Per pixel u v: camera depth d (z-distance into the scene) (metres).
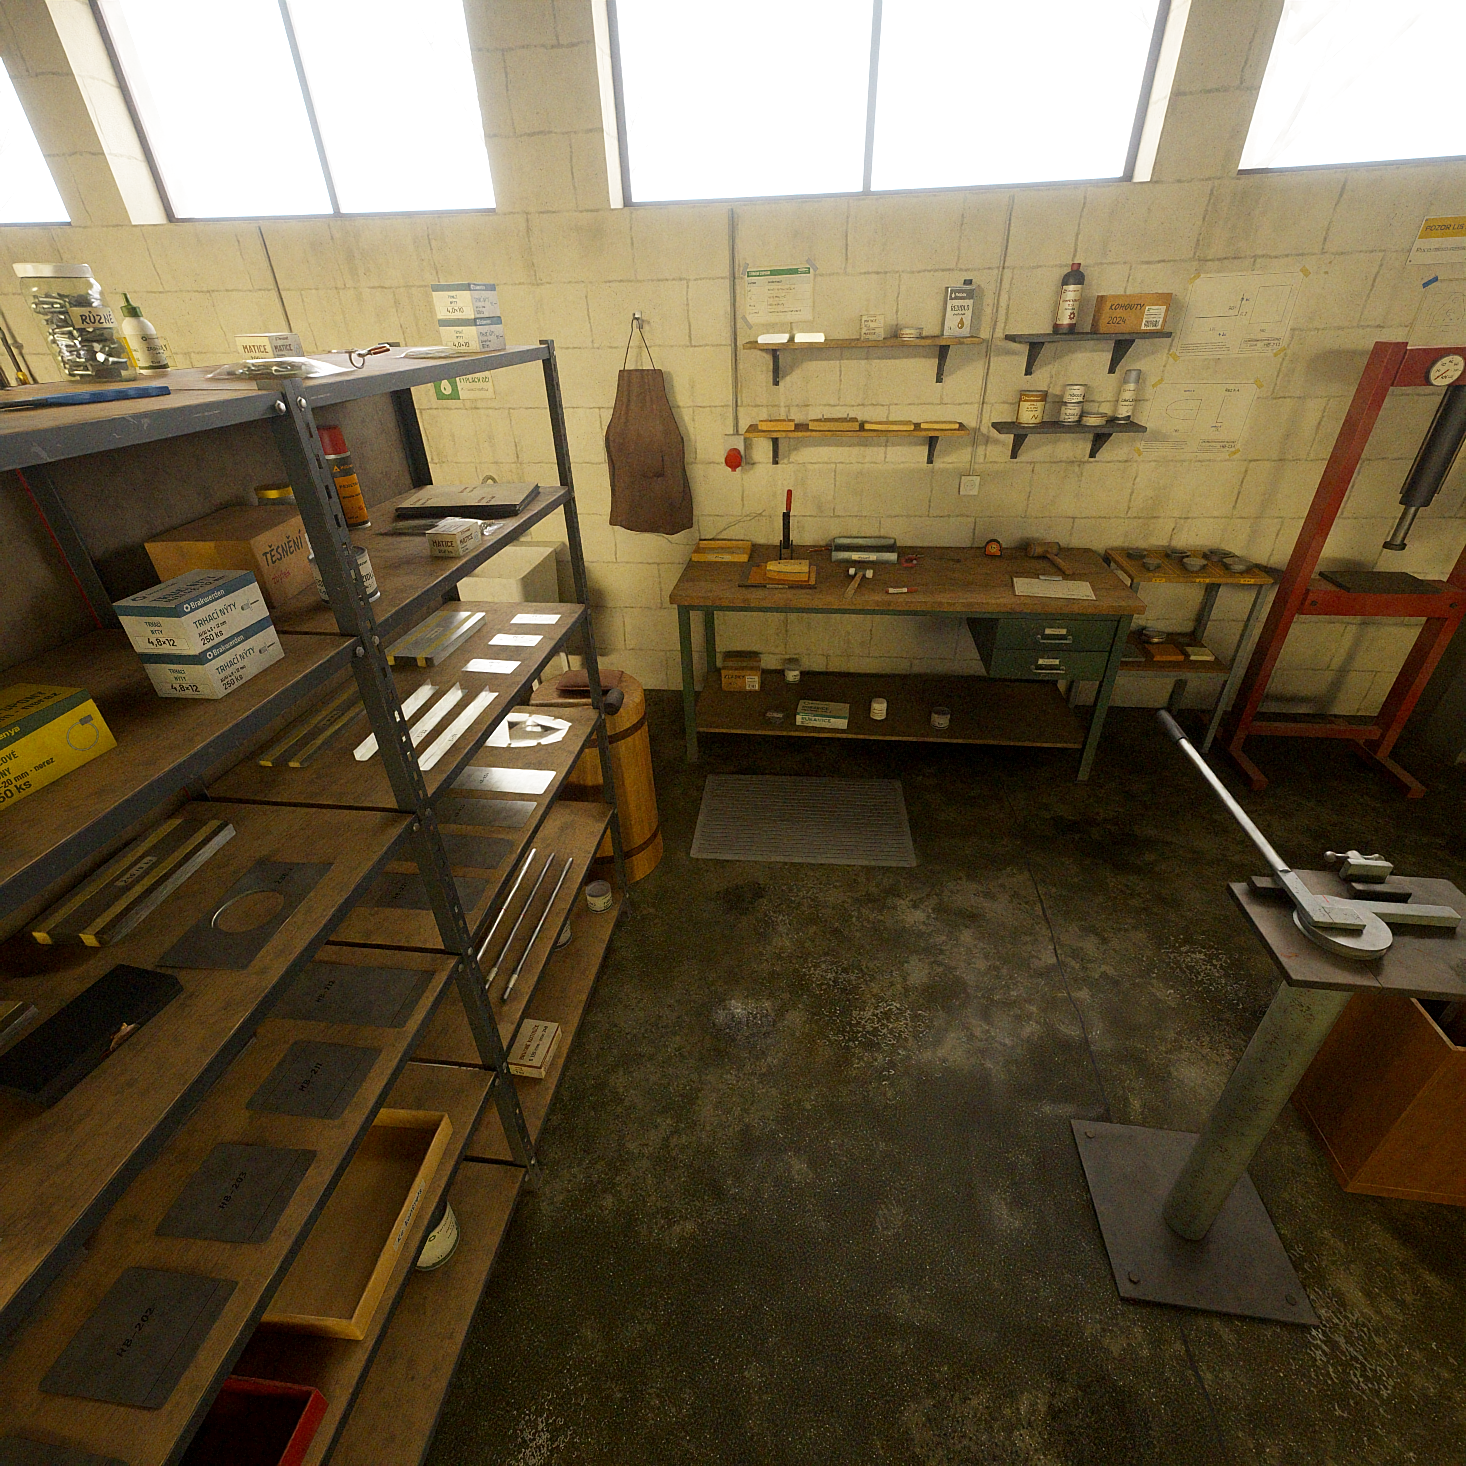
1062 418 3.109
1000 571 3.190
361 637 1.046
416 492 1.834
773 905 2.659
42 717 0.718
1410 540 3.275
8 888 0.607
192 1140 1.088
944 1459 1.398
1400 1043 1.635
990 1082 2.047
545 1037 2.005
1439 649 3.033
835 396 3.261
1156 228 2.821
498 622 1.920
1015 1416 1.448
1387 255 2.781
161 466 1.180
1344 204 2.721
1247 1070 1.433
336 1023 1.256
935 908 2.626
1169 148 2.699
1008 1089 2.028
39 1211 0.688
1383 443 3.095
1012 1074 2.066
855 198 2.887
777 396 3.291
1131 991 2.300
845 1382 1.497
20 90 3.072
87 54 3.067
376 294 3.288
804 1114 1.979
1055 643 2.966
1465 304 2.827
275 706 0.887
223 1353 0.868
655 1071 2.100
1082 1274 1.649
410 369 1.137
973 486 3.355
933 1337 1.557
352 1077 1.166
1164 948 2.445
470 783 1.871
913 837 2.972
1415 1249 1.684
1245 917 1.312
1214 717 3.359
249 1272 0.938
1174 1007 2.246
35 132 3.142
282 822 1.192
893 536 3.548
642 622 3.960
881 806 3.144
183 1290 0.923
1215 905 2.609
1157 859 2.824
